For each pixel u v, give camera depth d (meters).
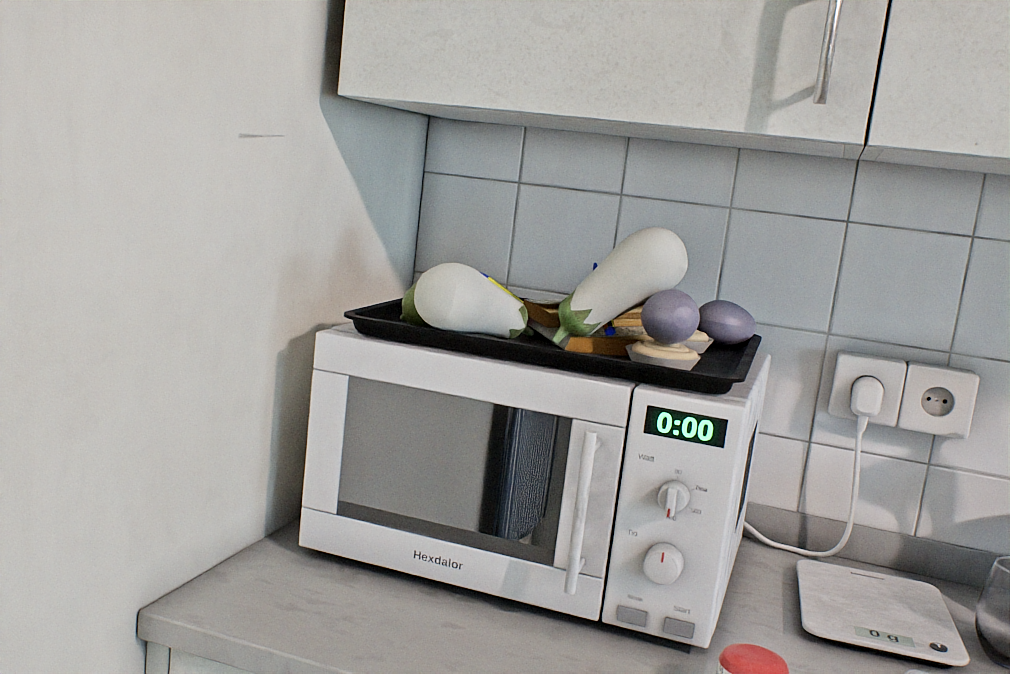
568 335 1.111
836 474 1.329
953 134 0.922
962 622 1.170
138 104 0.860
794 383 1.332
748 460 1.141
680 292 1.047
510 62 1.051
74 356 0.836
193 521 1.046
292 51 1.078
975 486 1.275
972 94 0.913
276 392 1.167
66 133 0.786
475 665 0.943
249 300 1.079
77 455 0.860
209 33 0.936
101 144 0.825
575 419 1.012
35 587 0.837
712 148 1.327
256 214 1.064
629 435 0.994
